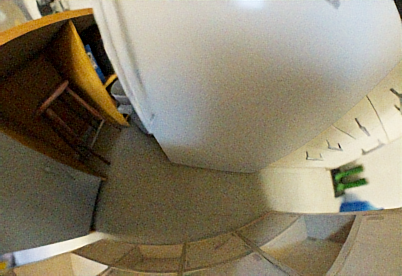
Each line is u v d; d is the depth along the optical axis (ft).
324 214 0.474
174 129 0.965
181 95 0.612
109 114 2.276
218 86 0.516
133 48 0.354
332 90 0.258
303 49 0.206
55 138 1.199
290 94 0.420
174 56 0.400
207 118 0.760
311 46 0.175
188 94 0.598
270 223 1.138
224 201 1.817
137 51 0.371
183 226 1.529
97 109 2.137
